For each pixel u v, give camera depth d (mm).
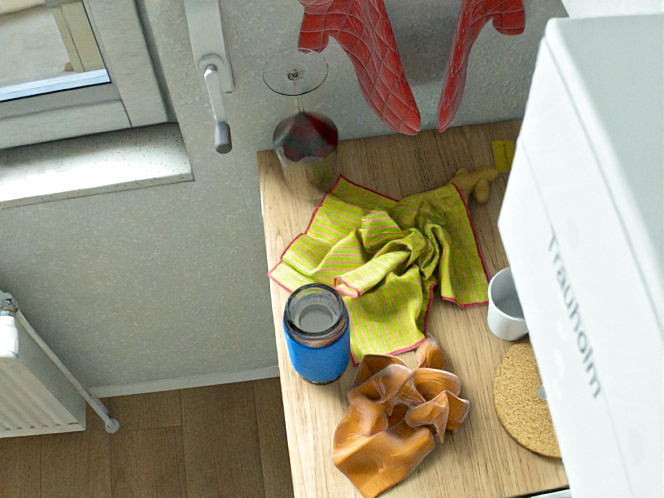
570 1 588
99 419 1934
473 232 1121
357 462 936
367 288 1033
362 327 1050
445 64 1121
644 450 216
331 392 1003
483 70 1141
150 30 1139
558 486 920
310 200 1169
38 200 1255
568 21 251
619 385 232
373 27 960
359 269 1071
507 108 1223
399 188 1175
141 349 1771
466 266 1095
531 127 290
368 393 961
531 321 325
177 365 1870
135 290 1543
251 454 1876
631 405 223
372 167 1199
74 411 1729
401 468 931
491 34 1079
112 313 1610
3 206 1254
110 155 1282
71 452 1886
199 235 1409
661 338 199
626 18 252
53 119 1238
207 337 1761
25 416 1682
